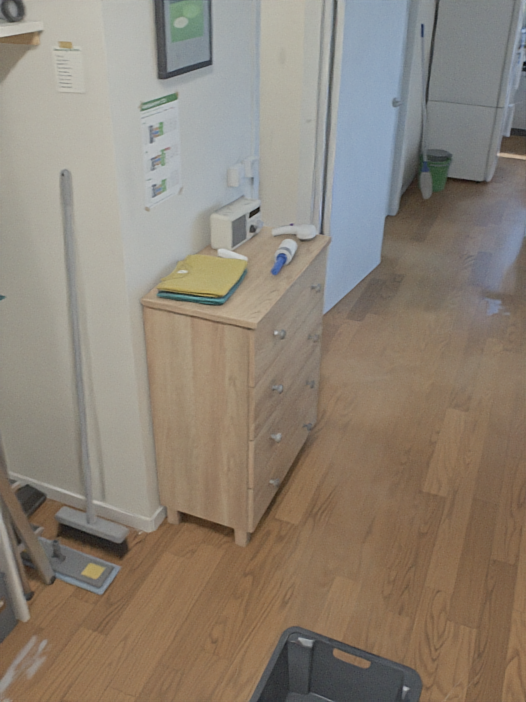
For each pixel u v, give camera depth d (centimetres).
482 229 505.0
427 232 497.3
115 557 229.7
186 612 213.0
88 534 231.8
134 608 213.9
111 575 223.6
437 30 551.6
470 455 281.0
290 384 235.0
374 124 370.5
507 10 525.1
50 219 190.7
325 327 372.3
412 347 355.5
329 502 256.4
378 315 385.3
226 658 199.3
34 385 228.5
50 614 211.1
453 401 314.1
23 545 205.5
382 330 370.5
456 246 475.4
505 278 431.2
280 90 331.9
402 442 287.8
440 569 229.2
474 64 553.5
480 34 540.9
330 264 370.7
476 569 229.3
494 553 235.5
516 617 212.6
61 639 203.5
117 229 183.3
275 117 339.6
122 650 200.8
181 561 230.8
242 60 230.3
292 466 273.7
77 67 163.9
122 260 187.9
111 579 222.4
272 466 235.7
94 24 156.9
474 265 447.7
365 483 265.7
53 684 190.7
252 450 211.3
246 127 245.5
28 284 206.4
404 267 442.8
